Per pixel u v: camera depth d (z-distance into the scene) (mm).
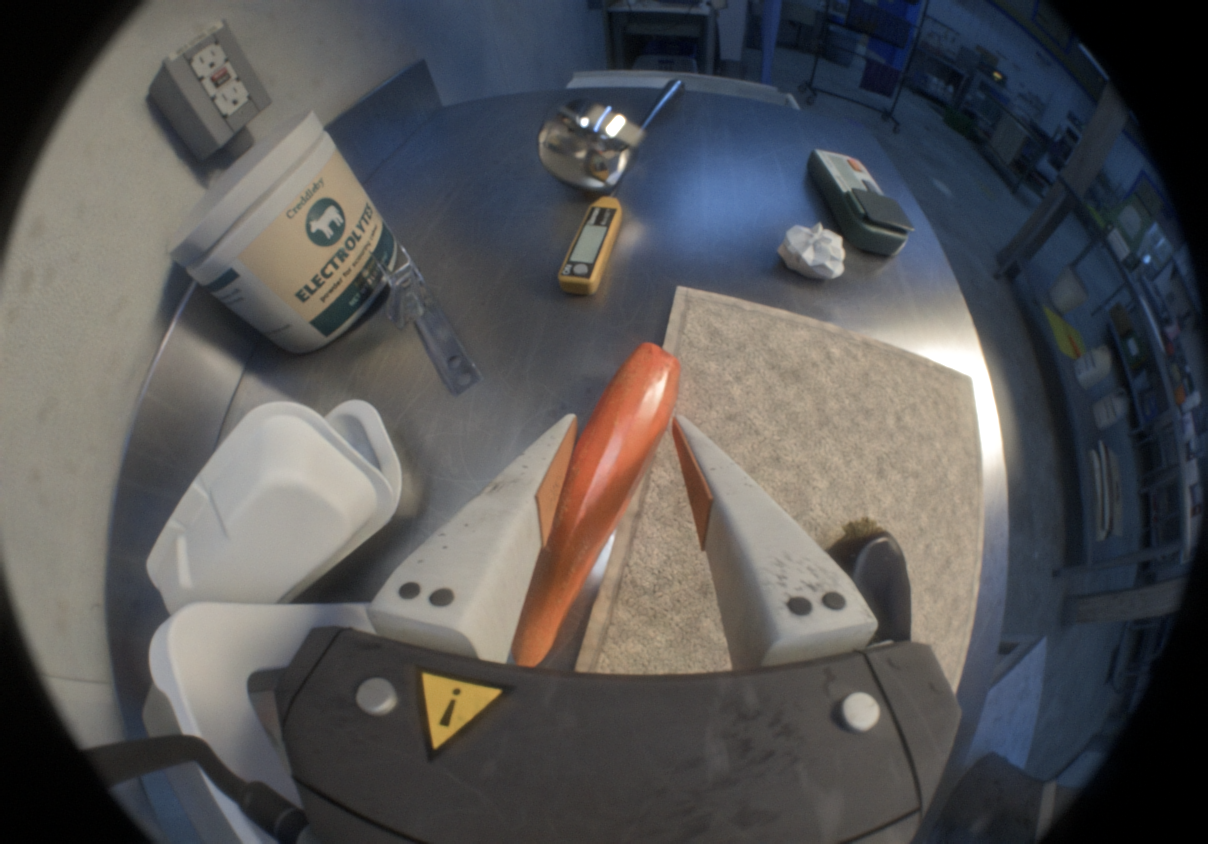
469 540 73
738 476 102
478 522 80
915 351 192
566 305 228
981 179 1713
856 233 217
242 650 67
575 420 168
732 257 232
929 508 151
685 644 146
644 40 1819
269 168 121
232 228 124
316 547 120
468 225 273
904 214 202
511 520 82
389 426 209
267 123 189
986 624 117
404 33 287
